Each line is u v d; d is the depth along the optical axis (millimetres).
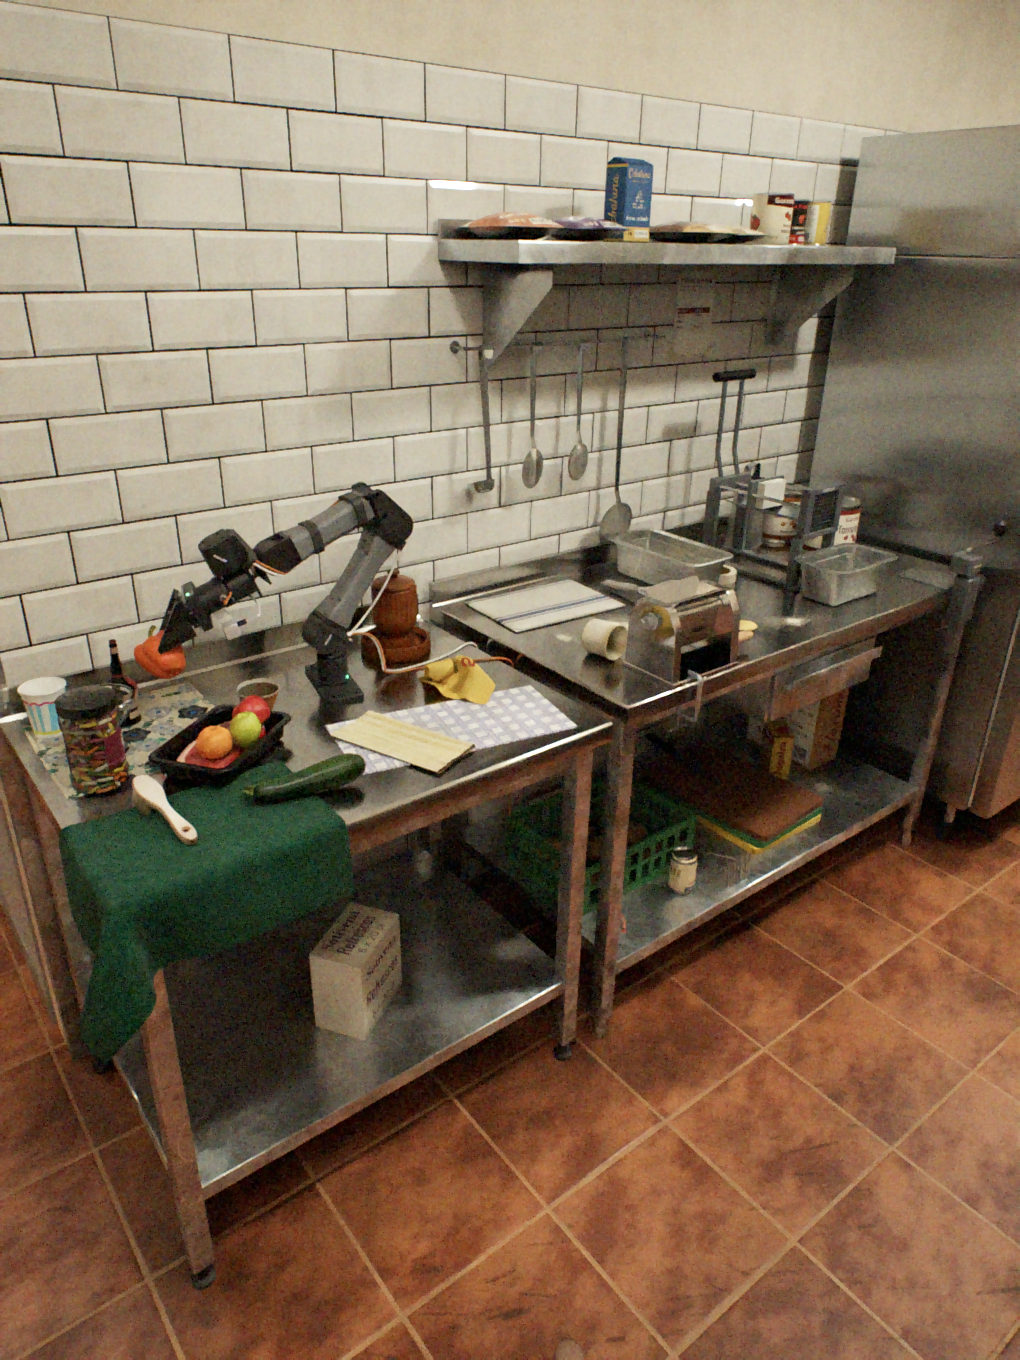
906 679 2911
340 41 1741
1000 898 2724
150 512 1816
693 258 2079
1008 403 2473
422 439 2138
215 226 1713
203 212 1690
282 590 2052
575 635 2140
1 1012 2265
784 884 2768
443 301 2050
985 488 2575
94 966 1271
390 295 1968
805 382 2927
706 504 2607
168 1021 1425
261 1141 1684
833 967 2452
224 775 1539
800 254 2291
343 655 1889
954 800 2883
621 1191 1862
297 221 1798
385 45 1794
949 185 2456
